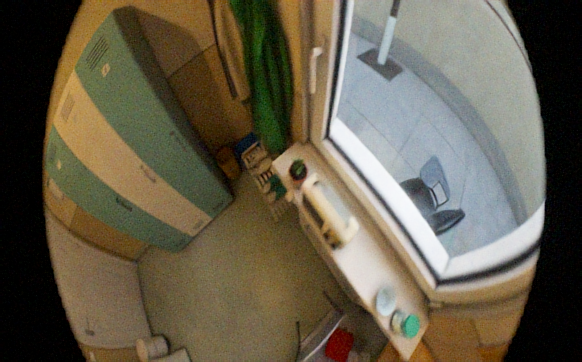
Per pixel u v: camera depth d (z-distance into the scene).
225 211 1.717
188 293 1.326
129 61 0.382
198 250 1.532
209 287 1.367
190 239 1.480
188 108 1.153
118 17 0.236
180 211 1.167
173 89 0.958
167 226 1.126
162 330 1.101
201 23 0.824
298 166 0.664
